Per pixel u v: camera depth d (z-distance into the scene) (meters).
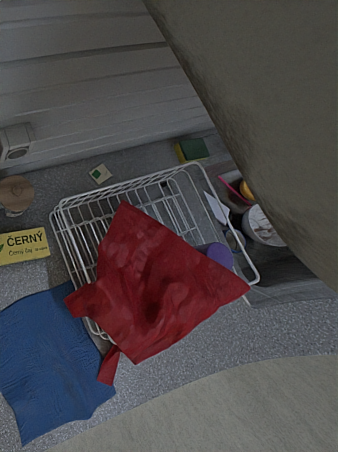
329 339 0.780
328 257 0.217
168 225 0.824
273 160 0.224
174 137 0.929
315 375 1.664
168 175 0.795
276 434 1.545
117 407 0.653
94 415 0.642
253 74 0.224
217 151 0.934
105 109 0.590
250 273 0.941
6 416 0.618
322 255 0.219
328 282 0.222
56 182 0.820
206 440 1.479
